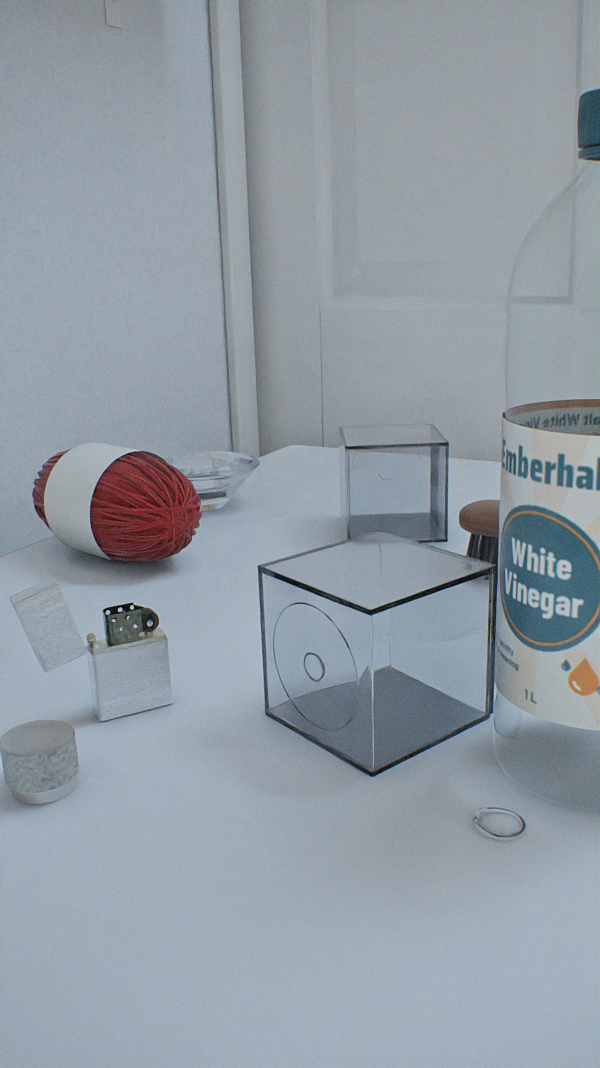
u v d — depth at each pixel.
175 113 1.021
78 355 0.937
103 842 0.350
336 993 0.274
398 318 1.090
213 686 0.476
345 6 1.025
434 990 0.274
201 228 1.089
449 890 0.317
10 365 0.860
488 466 0.927
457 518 0.754
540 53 0.930
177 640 0.534
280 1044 0.256
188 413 1.112
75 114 0.890
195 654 0.514
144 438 1.045
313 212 1.109
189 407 1.112
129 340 1.003
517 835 0.344
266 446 1.240
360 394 1.144
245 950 0.293
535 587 0.342
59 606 0.417
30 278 0.868
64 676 0.492
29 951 0.294
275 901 0.315
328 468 0.940
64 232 0.898
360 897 0.316
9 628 0.559
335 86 1.062
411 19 0.988
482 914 0.305
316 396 1.178
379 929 0.300
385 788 0.380
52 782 0.373
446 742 0.414
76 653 0.426
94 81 0.906
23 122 0.835
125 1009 0.270
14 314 0.856
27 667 0.504
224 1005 0.271
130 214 0.978
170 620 0.563
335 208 1.106
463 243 1.028
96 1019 0.266
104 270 0.955
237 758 0.407
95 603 0.595
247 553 0.684
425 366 1.089
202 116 1.064
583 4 0.894
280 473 0.926
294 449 1.035
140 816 0.366
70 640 0.424
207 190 1.090
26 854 0.344
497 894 0.314
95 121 0.915
